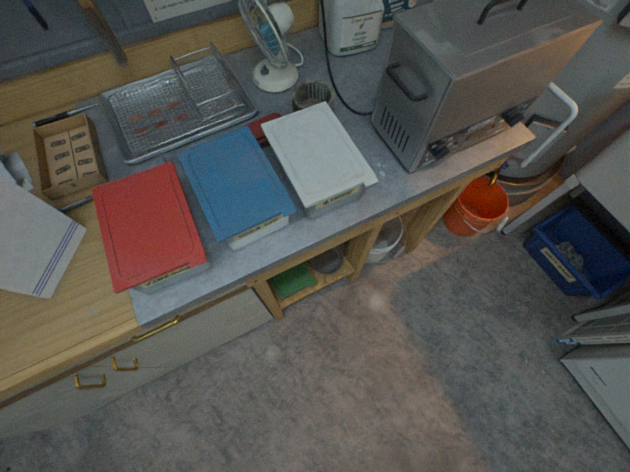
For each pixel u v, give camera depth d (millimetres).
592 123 1232
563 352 1430
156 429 1282
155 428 1284
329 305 1499
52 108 787
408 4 905
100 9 687
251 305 1022
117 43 708
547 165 1494
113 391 1108
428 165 741
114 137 728
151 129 767
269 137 643
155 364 1071
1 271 502
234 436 1277
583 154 1656
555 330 1469
